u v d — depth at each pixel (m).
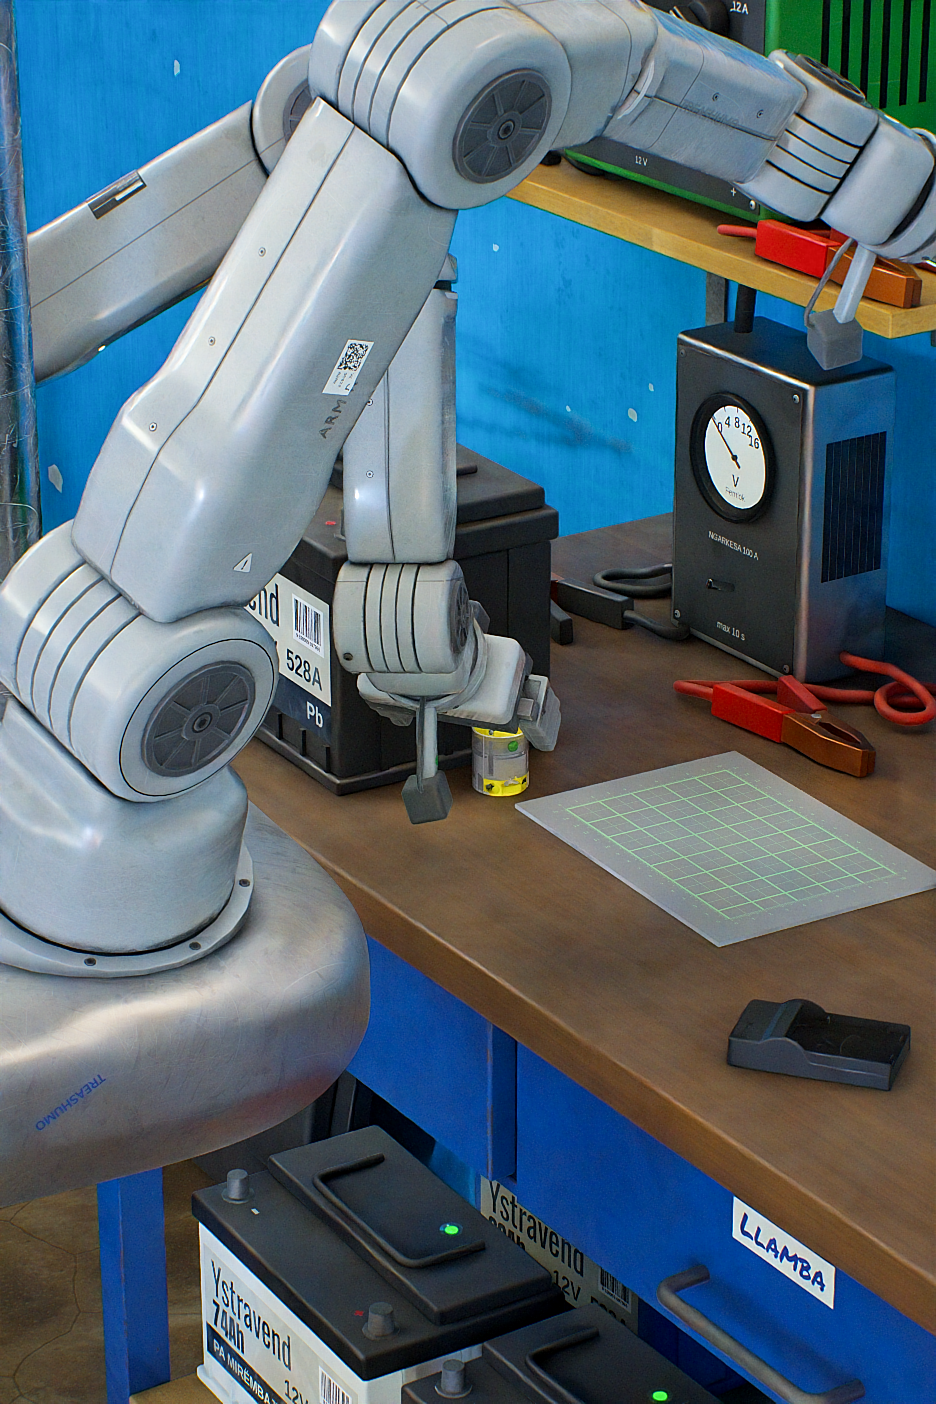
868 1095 1.941
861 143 1.797
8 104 1.757
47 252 1.973
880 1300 1.845
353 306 1.591
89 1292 3.334
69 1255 3.396
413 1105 2.244
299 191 1.592
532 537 2.332
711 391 2.500
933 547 2.597
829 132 1.780
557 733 2.228
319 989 1.772
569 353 2.957
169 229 1.972
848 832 2.260
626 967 2.088
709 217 2.368
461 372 3.112
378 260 1.584
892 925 2.140
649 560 2.744
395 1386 2.543
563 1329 2.519
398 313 1.617
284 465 1.625
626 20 1.622
